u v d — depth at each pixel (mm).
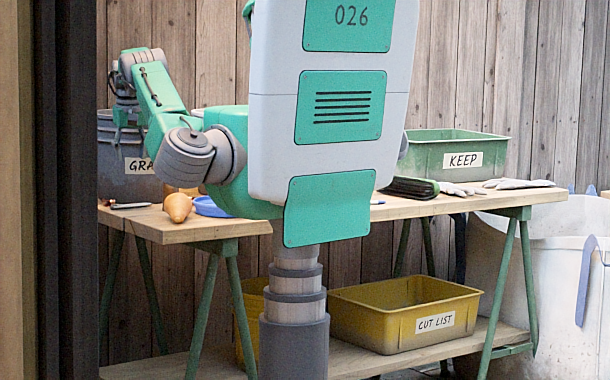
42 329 677
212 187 2380
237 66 3498
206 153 2249
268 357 2502
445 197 3396
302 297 2483
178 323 3479
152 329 3419
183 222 2770
